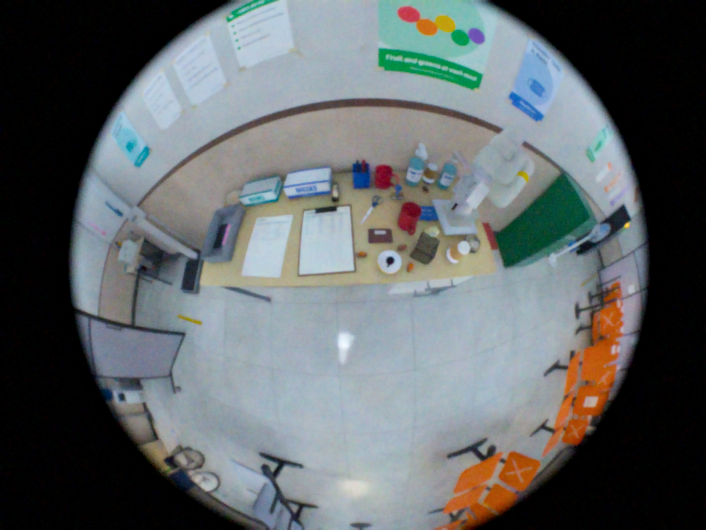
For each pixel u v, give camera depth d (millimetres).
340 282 586
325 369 1093
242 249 648
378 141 619
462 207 405
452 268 592
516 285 1257
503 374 943
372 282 583
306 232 658
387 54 236
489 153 285
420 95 386
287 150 619
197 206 799
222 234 671
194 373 954
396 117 497
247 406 909
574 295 1079
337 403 983
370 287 1321
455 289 1287
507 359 996
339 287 1327
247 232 680
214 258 583
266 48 147
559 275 1238
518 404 746
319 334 1195
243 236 673
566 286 1161
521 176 327
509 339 1068
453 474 489
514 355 996
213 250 651
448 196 726
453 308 1230
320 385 1042
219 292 1317
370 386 1037
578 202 361
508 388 868
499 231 1379
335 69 295
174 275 1395
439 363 1073
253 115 401
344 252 622
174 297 1278
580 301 1010
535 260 1103
